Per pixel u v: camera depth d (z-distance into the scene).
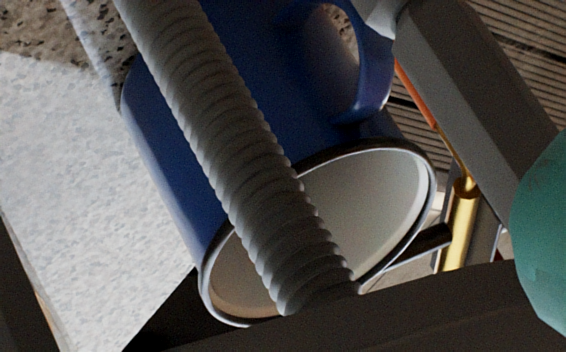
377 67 0.479
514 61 2.455
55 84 0.524
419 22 0.318
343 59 0.521
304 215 0.270
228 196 0.276
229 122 0.280
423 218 0.539
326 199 0.567
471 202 1.138
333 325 0.220
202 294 0.508
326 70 0.510
